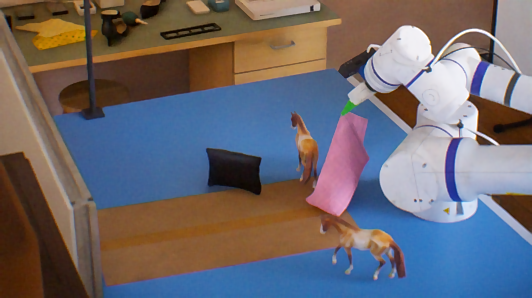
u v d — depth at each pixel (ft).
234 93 11.631
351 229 8.466
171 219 9.276
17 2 14.797
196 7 14.735
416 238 9.096
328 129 10.908
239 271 8.611
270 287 8.419
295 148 10.530
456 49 8.951
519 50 12.074
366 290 8.402
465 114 9.196
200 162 10.237
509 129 16.945
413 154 8.575
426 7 18.141
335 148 9.390
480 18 18.705
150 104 11.344
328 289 8.408
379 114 11.233
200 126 10.913
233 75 14.602
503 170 8.336
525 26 11.906
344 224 8.475
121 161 10.214
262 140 10.668
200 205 9.500
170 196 9.653
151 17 14.529
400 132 10.871
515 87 8.643
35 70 13.040
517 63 12.144
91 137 10.639
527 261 8.782
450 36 18.559
